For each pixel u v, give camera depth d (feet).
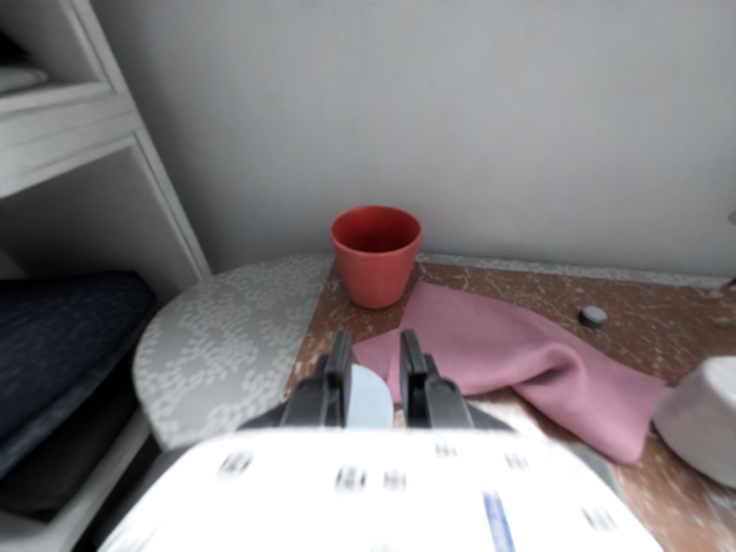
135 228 1.439
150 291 1.467
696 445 0.745
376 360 1.017
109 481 1.223
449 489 0.185
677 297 1.247
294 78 1.203
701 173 1.194
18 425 1.030
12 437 1.004
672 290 1.280
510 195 1.371
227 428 0.855
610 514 0.174
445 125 1.227
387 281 1.070
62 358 1.089
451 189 1.396
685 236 1.366
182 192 1.645
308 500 0.178
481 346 1.018
